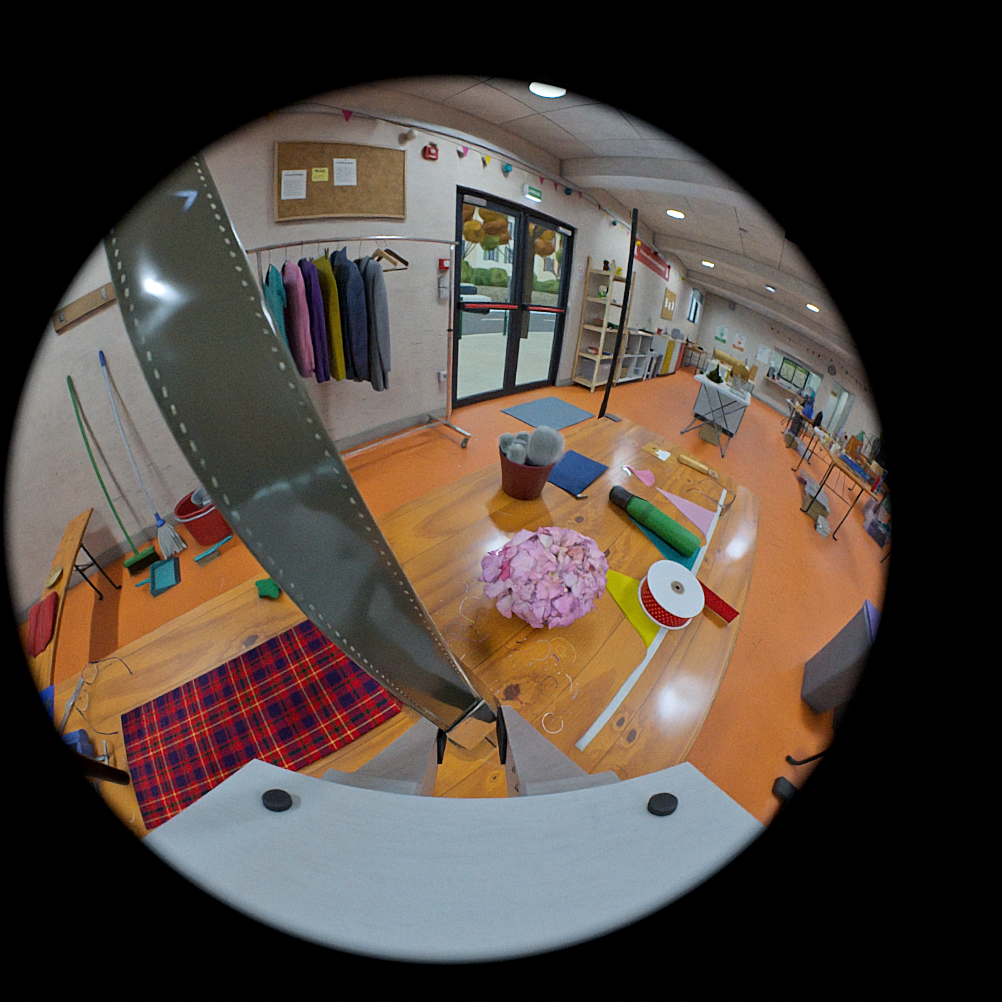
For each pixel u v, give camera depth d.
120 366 0.938
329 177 1.010
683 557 0.552
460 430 2.340
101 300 0.636
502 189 1.627
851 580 1.192
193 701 0.312
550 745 0.085
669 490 0.736
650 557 0.556
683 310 5.383
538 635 0.442
